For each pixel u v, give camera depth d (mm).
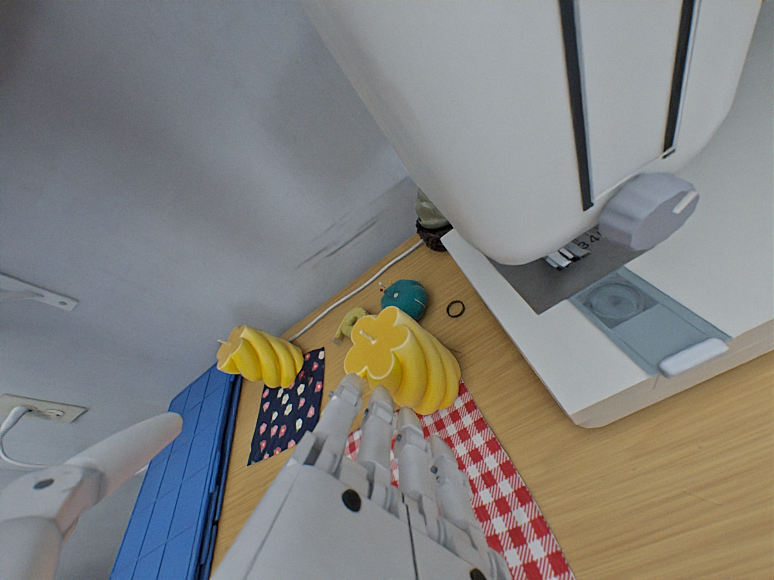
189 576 290
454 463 129
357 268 474
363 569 52
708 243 129
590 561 153
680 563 136
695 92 64
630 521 153
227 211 357
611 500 161
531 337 154
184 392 551
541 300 162
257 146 317
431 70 52
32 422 527
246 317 485
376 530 63
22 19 218
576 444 184
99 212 321
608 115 63
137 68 252
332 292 497
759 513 131
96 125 271
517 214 78
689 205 73
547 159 66
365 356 204
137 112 272
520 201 75
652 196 70
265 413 399
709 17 54
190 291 422
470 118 58
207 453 391
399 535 66
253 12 247
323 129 322
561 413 197
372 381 192
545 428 198
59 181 292
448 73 52
